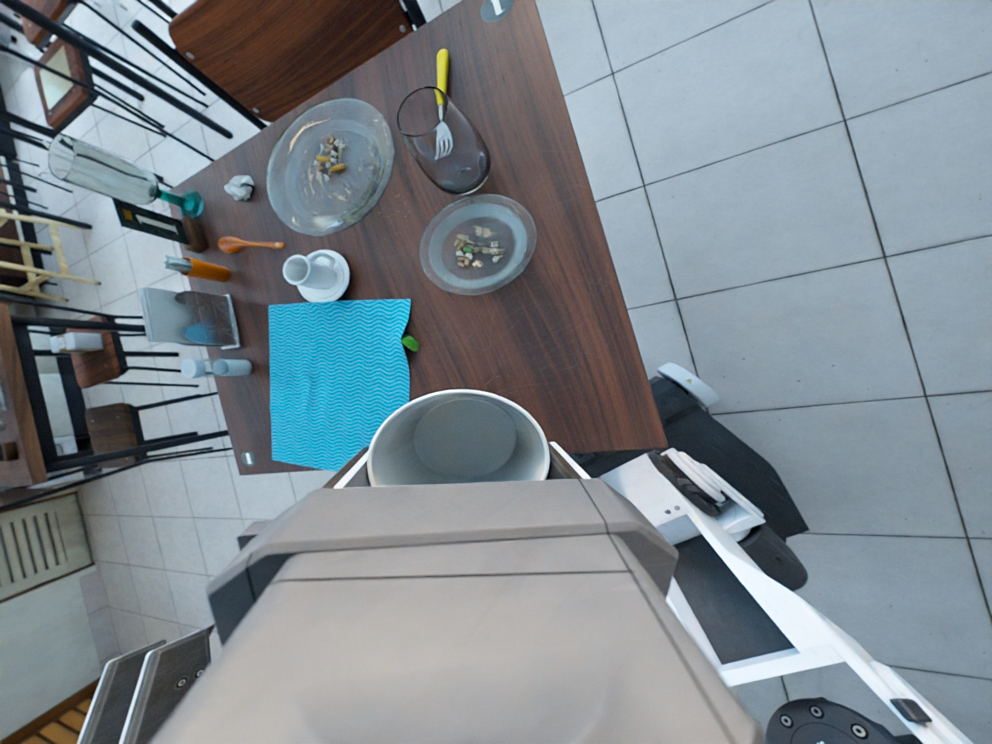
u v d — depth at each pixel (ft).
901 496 2.723
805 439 2.921
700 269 3.106
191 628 6.783
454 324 1.370
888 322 2.670
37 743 6.525
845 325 2.766
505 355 1.300
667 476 1.473
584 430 1.212
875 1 2.557
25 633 7.026
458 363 1.377
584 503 0.273
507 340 1.292
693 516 1.246
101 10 6.246
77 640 7.616
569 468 0.408
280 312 1.724
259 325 1.796
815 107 2.729
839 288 2.762
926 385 2.619
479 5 1.230
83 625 7.748
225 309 1.827
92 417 4.550
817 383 2.861
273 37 1.581
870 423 2.757
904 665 2.798
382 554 0.214
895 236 2.617
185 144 4.913
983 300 2.474
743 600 1.051
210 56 1.651
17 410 3.107
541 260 1.221
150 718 0.418
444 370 1.404
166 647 0.467
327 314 1.593
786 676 3.110
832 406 2.837
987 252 2.448
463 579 0.195
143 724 0.411
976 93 2.408
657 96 3.123
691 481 1.448
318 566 0.202
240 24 1.522
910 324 2.625
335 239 1.561
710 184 3.027
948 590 2.665
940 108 2.477
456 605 0.177
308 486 5.226
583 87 3.348
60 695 7.227
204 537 6.365
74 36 3.637
